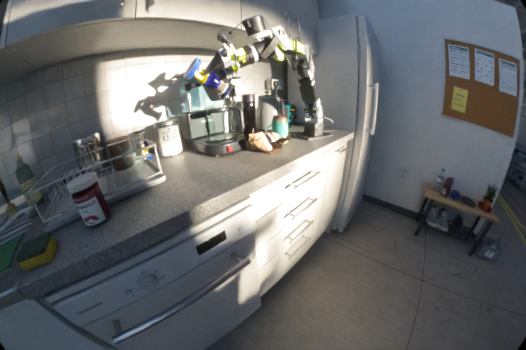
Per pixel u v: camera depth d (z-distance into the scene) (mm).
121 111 591
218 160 592
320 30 907
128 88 580
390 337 523
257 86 1119
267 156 609
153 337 320
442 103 919
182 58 711
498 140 563
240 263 442
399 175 1413
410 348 408
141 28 374
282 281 1030
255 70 1063
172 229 310
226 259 471
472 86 638
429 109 1043
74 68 363
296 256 969
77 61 361
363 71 843
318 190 897
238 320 658
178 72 725
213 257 431
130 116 629
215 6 450
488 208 646
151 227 276
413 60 980
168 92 727
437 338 368
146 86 638
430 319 502
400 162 1414
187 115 671
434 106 997
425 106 1063
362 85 885
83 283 182
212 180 450
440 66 812
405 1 733
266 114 891
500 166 582
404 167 1394
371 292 838
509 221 737
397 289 795
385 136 1459
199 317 450
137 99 629
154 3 311
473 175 837
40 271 113
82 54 349
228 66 417
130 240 247
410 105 1170
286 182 638
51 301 116
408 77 1084
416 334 466
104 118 541
